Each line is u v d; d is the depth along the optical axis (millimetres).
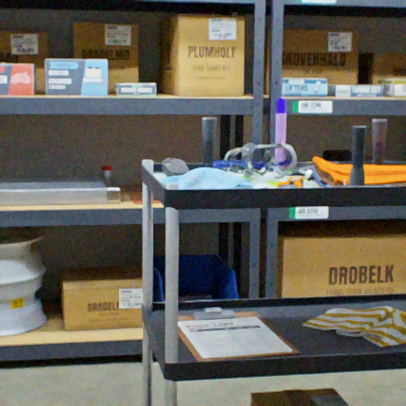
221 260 3569
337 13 3683
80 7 3486
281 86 3194
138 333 3210
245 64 3654
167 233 1628
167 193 1615
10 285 3144
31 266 3220
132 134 3617
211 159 1971
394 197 1692
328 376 3059
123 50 3320
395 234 3351
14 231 3442
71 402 2794
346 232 3375
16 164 3551
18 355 3079
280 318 2051
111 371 3084
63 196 3100
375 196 1684
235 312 2097
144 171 1956
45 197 3089
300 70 3460
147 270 2059
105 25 3292
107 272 3461
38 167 3570
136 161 3640
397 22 3744
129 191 3450
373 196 1684
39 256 3296
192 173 1748
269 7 3626
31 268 3220
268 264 3190
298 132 3747
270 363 1704
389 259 3364
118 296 3242
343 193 1671
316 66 3472
